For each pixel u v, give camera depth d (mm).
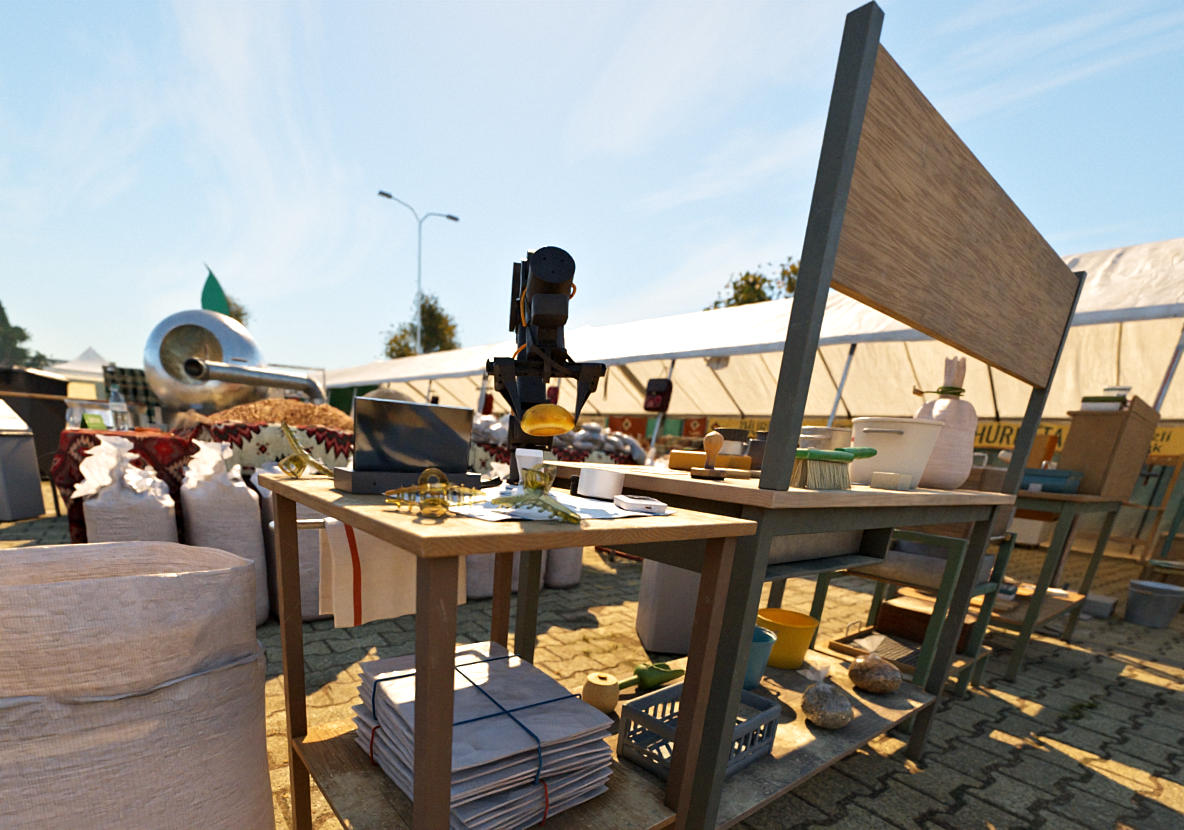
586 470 834
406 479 711
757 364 8994
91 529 1929
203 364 3915
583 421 10776
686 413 11720
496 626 1172
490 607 2872
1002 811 1451
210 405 4439
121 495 1906
